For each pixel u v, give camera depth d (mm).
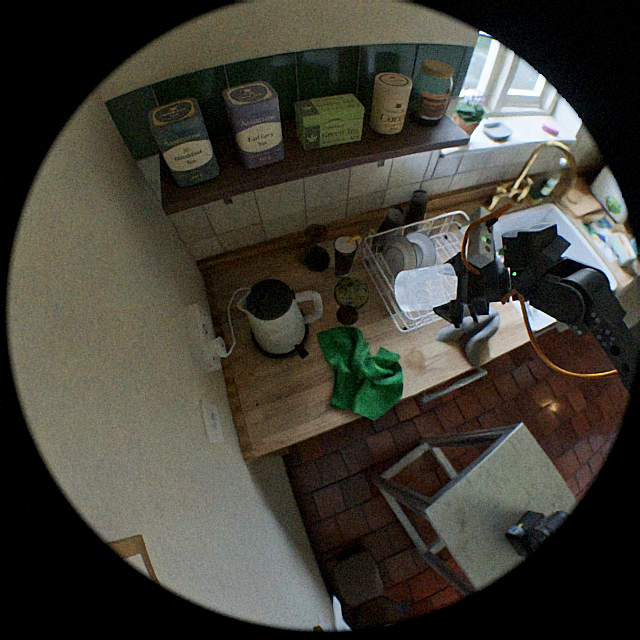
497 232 1193
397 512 1276
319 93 608
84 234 322
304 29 477
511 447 717
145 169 608
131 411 316
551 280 332
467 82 3699
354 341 858
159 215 671
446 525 635
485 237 355
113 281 369
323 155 572
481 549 603
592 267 327
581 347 1807
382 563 1274
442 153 893
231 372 816
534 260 352
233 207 804
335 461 1507
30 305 203
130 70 420
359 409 756
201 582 295
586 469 1429
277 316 658
